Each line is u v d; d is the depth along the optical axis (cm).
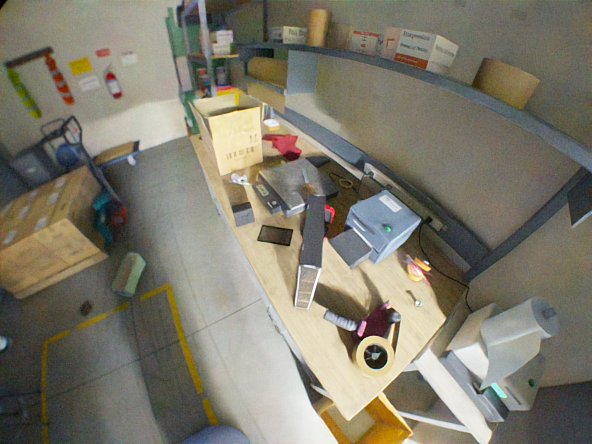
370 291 66.5
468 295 75.6
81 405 79.0
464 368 51.4
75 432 67.1
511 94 27.5
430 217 75.3
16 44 95.8
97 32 149.9
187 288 150.1
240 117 86.8
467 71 45.5
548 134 21.2
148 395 95.4
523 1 23.8
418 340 55.3
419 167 77.4
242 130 92.9
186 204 213.1
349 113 97.6
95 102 204.7
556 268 41.3
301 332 56.5
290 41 77.4
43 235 105.3
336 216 89.2
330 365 50.6
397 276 70.8
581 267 34.4
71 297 126.4
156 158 278.7
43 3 90.2
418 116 67.8
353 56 48.5
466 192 63.5
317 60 87.2
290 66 83.2
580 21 16.8
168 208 207.4
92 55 164.0
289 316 59.5
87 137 226.1
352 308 62.3
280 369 118.6
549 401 40.2
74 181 143.5
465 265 73.4
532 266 48.5
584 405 27.7
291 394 108.6
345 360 51.6
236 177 96.5
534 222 41.8
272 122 149.8
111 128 243.5
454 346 56.1
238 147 98.9
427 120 65.4
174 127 310.1
